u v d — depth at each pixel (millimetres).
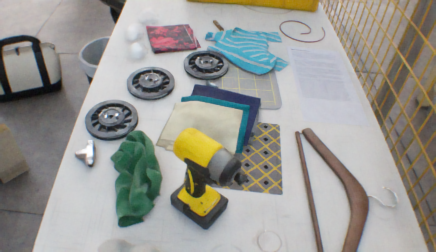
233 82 1052
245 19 1343
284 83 1073
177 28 1242
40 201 1565
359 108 1017
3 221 1466
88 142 821
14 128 1875
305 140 908
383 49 2797
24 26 2664
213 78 1055
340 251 688
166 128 898
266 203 764
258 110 951
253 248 685
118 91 991
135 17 1299
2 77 1899
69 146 835
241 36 1217
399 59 1763
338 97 1046
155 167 784
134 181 734
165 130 893
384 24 3143
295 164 849
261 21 1343
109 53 1121
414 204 1701
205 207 698
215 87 1016
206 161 584
